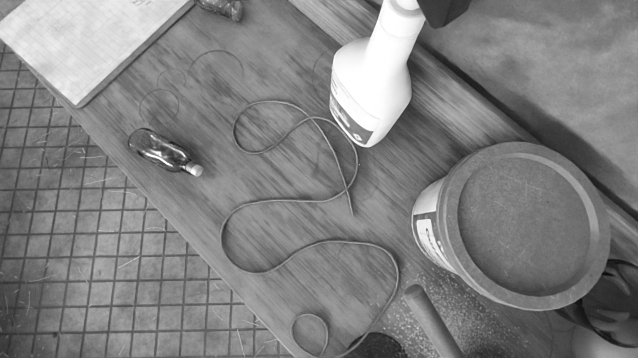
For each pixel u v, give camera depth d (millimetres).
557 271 231
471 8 244
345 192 363
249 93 390
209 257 346
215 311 1130
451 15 151
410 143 377
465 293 339
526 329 332
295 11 417
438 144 377
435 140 378
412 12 174
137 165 368
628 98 207
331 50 404
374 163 371
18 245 1176
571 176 243
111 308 1130
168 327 1117
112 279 1152
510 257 233
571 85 230
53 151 1259
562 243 235
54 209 1207
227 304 1136
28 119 1289
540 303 222
